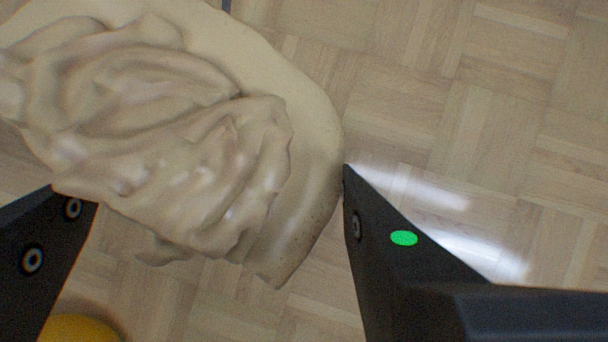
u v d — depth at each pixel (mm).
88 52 114
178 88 117
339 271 358
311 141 124
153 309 377
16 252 95
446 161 348
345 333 358
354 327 357
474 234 346
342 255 358
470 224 347
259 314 366
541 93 340
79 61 113
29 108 101
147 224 99
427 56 349
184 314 373
